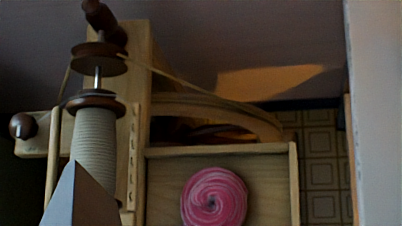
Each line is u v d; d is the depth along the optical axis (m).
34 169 1.197
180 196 0.724
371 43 0.629
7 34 1.046
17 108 1.452
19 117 0.743
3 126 1.561
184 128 1.033
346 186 1.356
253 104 1.400
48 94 1.351
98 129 0.671
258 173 0.715
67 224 0.139
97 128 0.670
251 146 0.706
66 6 0.945
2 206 1.052
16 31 1.035
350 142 1.102
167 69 0.889
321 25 1.004
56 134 0.697
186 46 1.091
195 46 1.091
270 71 1.207
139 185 0.728
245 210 0.680
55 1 0.929
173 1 0.927
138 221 0.715
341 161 1.375
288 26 1.009
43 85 1.295
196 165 0.732
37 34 1.046
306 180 1.376
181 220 0.715
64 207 0.148
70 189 0.155
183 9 0.952
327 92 1.326
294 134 1.370
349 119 1.115
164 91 0.945
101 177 0.654
